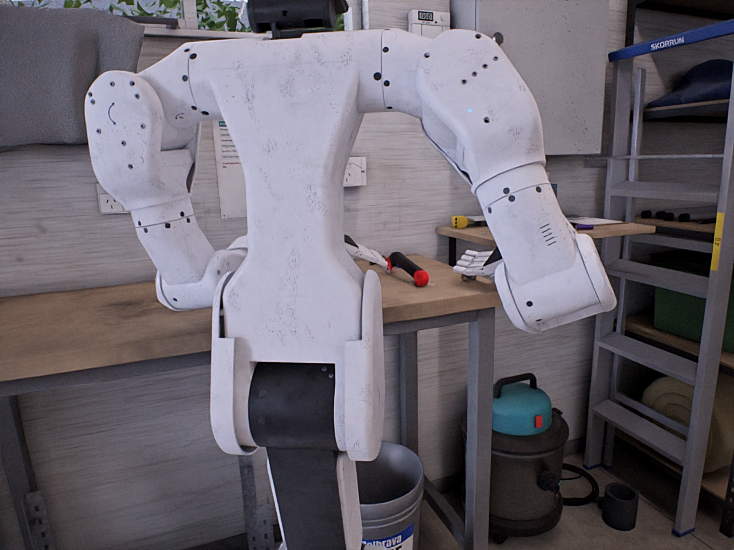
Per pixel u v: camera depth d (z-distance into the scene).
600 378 1.828
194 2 1.253
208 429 1.432
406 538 1.300
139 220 0.705
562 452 1.512
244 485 1.387
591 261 0.571
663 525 1.599
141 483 1.392
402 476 1.487
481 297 1.081
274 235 0.638
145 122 0.634
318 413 0.643
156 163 0.658
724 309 1.389
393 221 1.513
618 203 1.685
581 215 1.779
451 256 1.607
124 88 0.625
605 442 2.074
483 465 1.224
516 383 1.618
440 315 1.094
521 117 0.551
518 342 1.791
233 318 0.658
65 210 1.188
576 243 0.600
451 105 0.560
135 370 0.881
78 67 1.050
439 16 1.398
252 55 0.618
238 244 0.906
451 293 1.086
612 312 1.781
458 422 1.765
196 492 1.458
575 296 0.587
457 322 1.114
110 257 1.246
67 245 1.205
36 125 1.044
